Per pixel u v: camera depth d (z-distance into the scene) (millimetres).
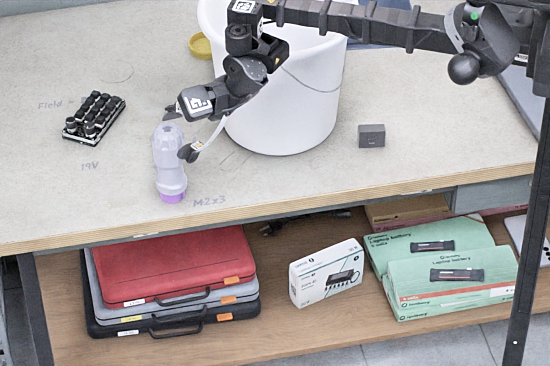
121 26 2956
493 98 2765
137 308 2945
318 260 3017
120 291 2913
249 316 3022
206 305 2979
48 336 2727
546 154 2250
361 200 2651
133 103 2768
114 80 2822
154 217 2530
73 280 3125
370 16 2209
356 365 3241
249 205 2551
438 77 2815
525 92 2737
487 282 3028
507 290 3027
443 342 3288
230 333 3005
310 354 3268
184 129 2708
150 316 2968
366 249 3165
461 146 2660
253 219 2626
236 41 2208
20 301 3402
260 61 2261
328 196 2573
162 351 2970
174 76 2829
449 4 2999
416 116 2727
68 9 3005
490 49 2029
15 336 3319
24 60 2876
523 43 2160
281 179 2599
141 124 2720
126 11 2996
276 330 3009
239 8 2224
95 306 2947
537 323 3326
